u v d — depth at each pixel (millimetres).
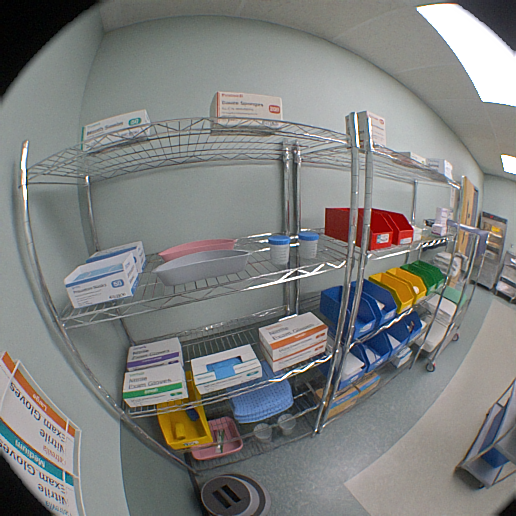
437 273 1291
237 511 480
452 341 1885
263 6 317
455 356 1653
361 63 748
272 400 899
